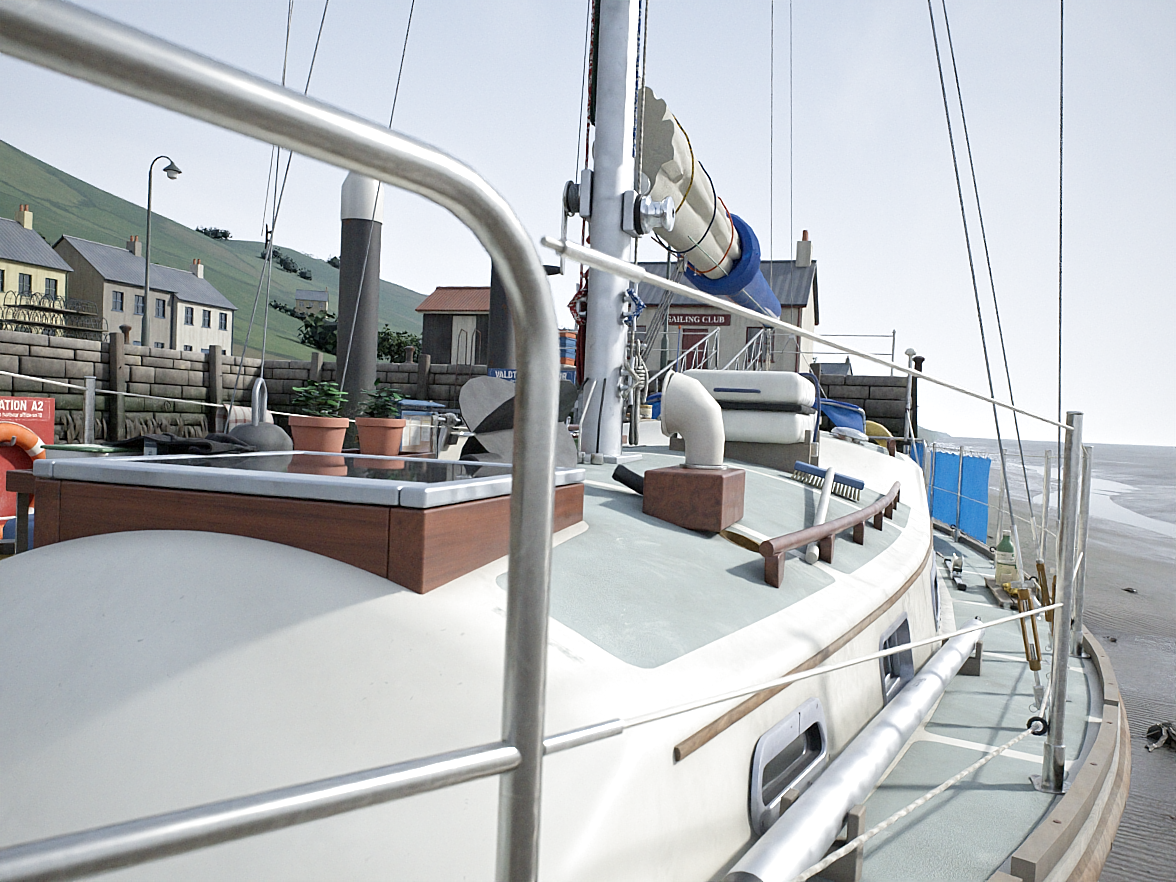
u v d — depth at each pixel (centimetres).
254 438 165.6
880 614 175.0
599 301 248.0
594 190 249.9
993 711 200.1
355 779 43.8
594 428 249.0
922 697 166.6
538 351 50.5
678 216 303.9
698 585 139.4
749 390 303.0
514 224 48.1
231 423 282.1
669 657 111.8
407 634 95.9
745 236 398.5
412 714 89.2
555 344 51.0
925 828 129.5
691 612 127.9
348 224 917.5
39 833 82.7
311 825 80.6
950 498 630.5
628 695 99.1
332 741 86.8
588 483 193.1
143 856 36.2
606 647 106.6
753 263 400.5
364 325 921.7
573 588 118.8
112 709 91.8
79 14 31.9
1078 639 274.8
